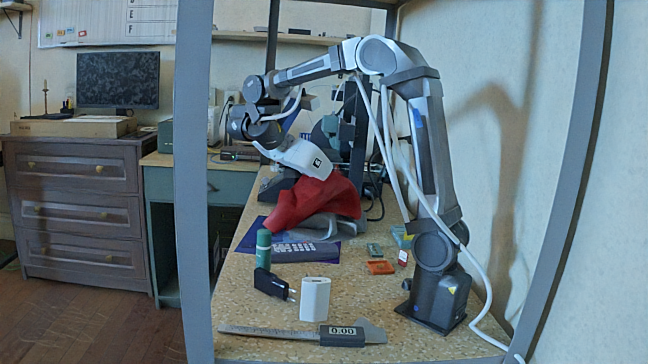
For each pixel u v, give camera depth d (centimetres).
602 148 39.0
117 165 158.4
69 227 164.5
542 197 51.0
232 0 184.4
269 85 67.3
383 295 62.2
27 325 137.7
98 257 170.0
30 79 181.1
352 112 128.7
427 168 51.5
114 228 166.4
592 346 37.3
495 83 65.9
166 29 184.6
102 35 181.7
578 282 41.6
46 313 149.0
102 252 169.8
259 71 196.3
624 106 35.3
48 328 139.7
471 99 76.0
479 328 53.9
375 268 71.1
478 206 71.2
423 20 107.5
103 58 173.6
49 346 129.4
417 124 51.3
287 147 77.6
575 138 38.9
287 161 74.7
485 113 69.8
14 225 161.7
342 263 72.5
